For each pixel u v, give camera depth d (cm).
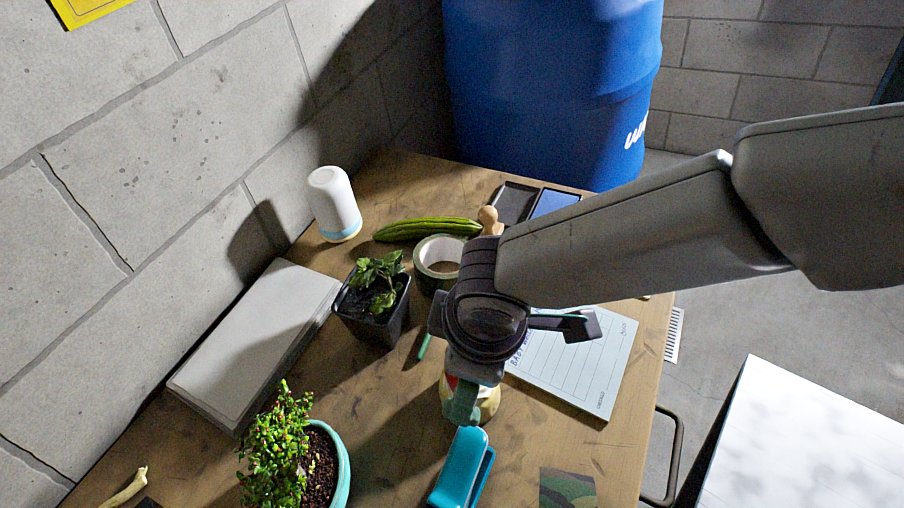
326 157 94.5
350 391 65.8
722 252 19.7
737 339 145.5
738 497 55.0
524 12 88.6
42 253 54.0
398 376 66.2
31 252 53.1
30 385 55.7
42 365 56.4
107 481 62.0
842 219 16.4
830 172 16.0
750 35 171.6
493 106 102.0
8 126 49.0
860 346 137.9
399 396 64.0
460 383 40.9
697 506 55.0
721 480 56.5
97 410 63.4
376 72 103.6
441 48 127.4
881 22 151.2
